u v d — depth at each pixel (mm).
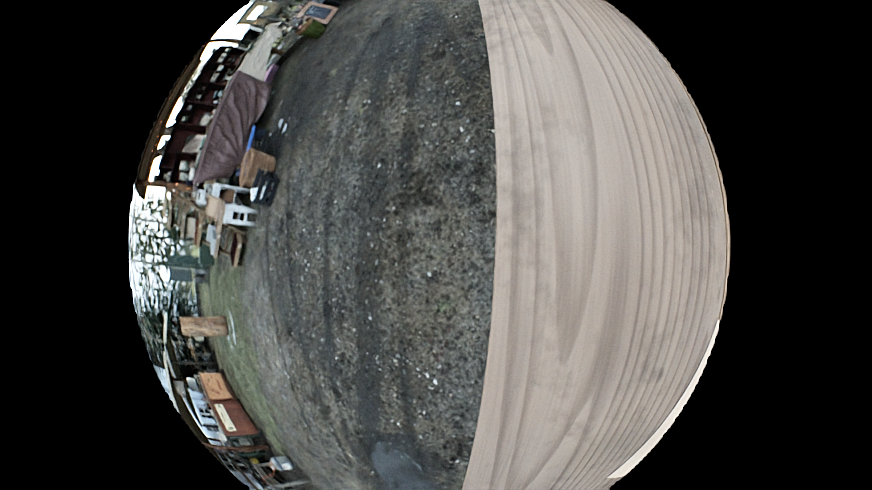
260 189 1831
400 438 1090
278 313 1813
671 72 53
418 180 1125
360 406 1253
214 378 3463
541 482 97
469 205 988
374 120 1323
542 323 119
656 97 77
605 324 100
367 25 1573
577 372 105
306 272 1569
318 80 1830
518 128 131
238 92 1895
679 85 53
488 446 124
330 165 1507
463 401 933
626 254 97
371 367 1212
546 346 116
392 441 1118
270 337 1927
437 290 1038
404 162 1177
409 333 1098
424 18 1214
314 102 1781
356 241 1312
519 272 128
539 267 123
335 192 1447
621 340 94
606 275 103
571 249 114
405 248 1138
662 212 85
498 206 136
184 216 1806
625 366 90
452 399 960
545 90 122
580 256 111
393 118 1244
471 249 972
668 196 82
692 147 65
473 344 937
